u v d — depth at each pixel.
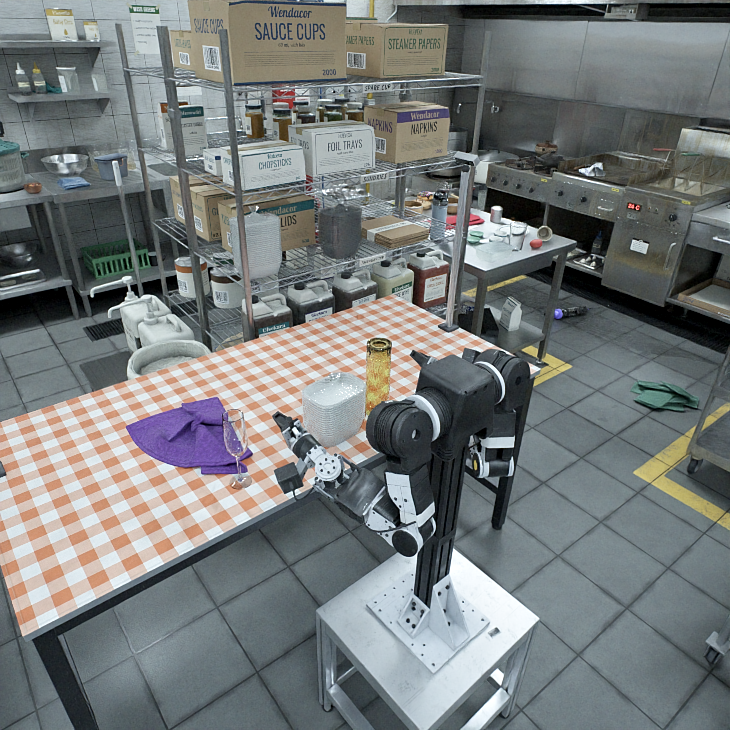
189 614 2.034
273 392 1.844
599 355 3.678
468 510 2.491
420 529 1.079
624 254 4.125
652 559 2.280
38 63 3.765
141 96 4.223
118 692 1.796
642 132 4.578
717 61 4.124
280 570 2.203
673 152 4.438
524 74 5.379
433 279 2.757
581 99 5.015
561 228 4.758
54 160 3.956
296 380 1.907
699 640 1.983
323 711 1.757
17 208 3.448
